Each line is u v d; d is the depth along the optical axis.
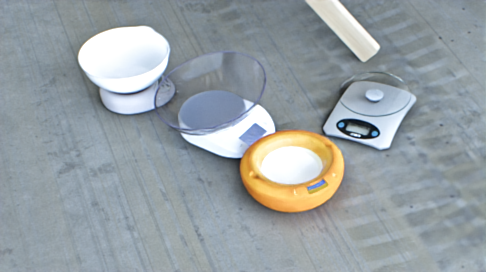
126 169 2.094
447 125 2.182
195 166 2.098
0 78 2.337
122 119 2.217
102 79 2.124
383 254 1.903
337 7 2.278
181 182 2.062
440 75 2.316
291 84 2.300
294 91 2.281
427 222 1.964
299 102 2.251
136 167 2.098
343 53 2.387
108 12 2.535
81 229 1.966
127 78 2.115
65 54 2.403
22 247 1.933
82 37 2.455
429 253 1.903
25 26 2.495
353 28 2.301
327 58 2.373
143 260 1.902
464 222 1.962
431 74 2.319
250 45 2.417
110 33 2.252
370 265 1.883
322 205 2.005
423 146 2.132
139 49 2.277
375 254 1.904
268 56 2.383
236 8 2.538
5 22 2.509
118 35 2.262
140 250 1.922
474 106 2.229
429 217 1.974
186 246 1.928
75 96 2.281
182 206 2.009
